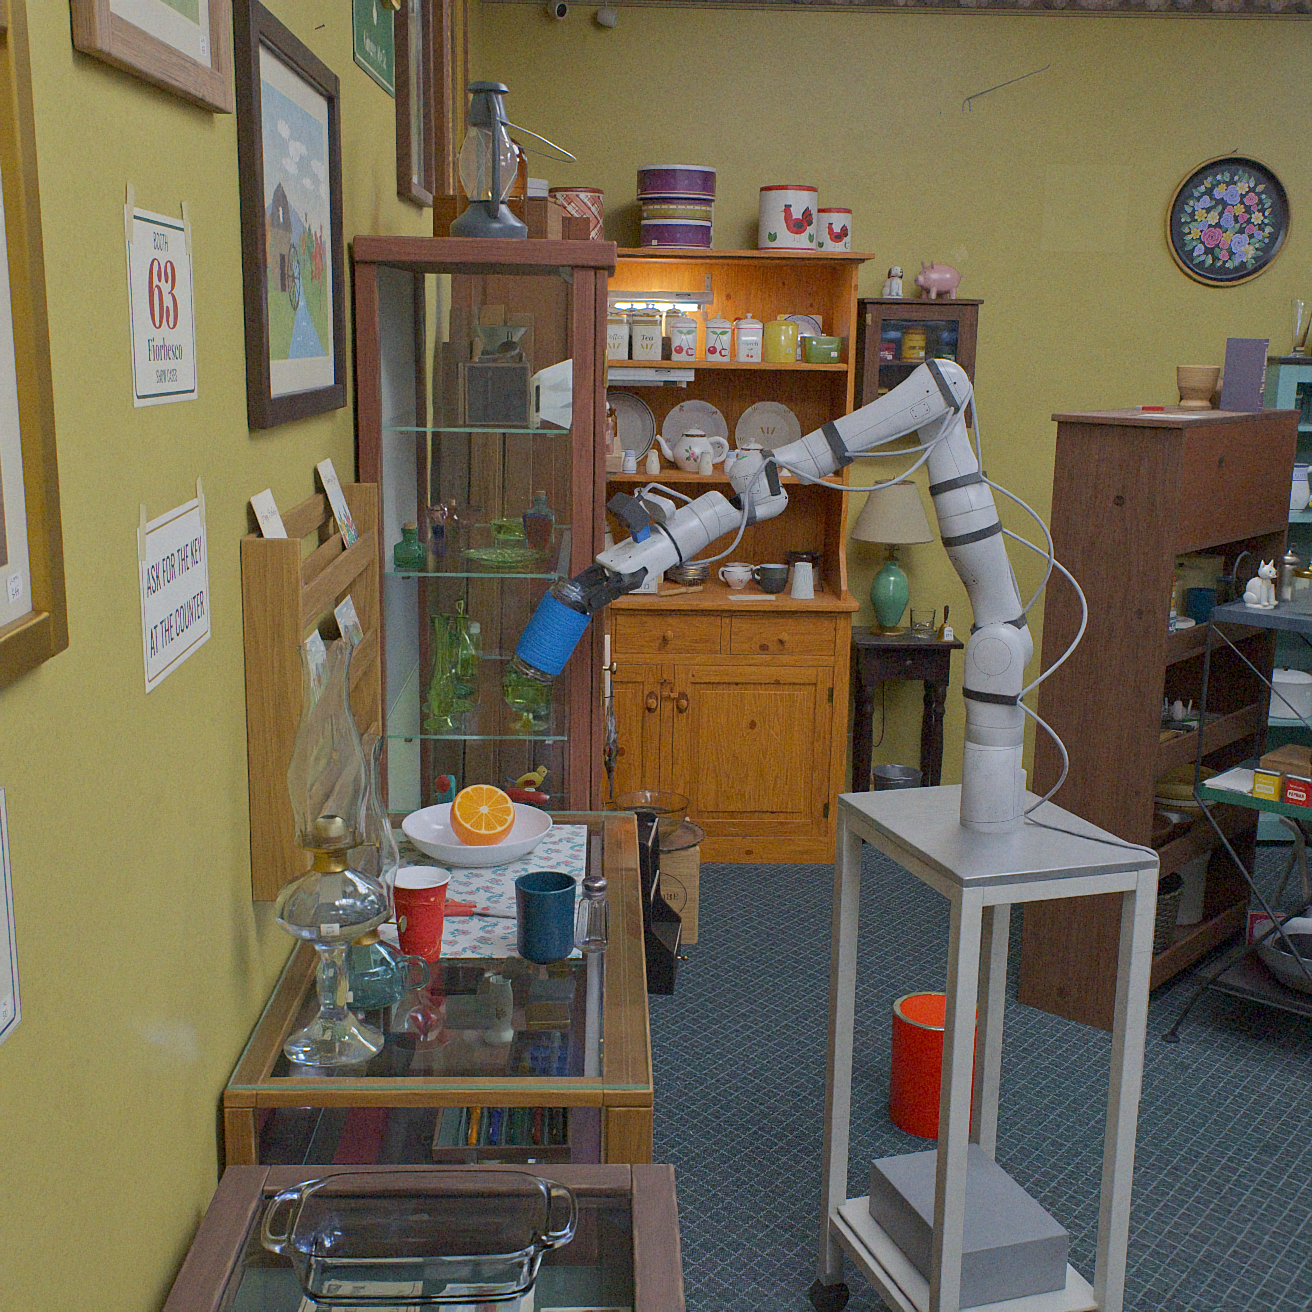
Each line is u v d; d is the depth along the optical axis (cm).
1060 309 547.4
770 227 507.6
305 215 214.4
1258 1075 389.6
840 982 278.0
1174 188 540.5
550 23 523.1
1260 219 543.2
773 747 525.2
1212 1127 363.8
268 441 196.0
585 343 258.9
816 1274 292.5
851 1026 280.5
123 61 130.2
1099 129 535.7
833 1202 286.7
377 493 262.7
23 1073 115.6
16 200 107.6
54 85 119.9
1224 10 529.3
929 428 254.0
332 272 235.0
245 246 180.4
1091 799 404.8
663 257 497.6
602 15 516.1
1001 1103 372.5
